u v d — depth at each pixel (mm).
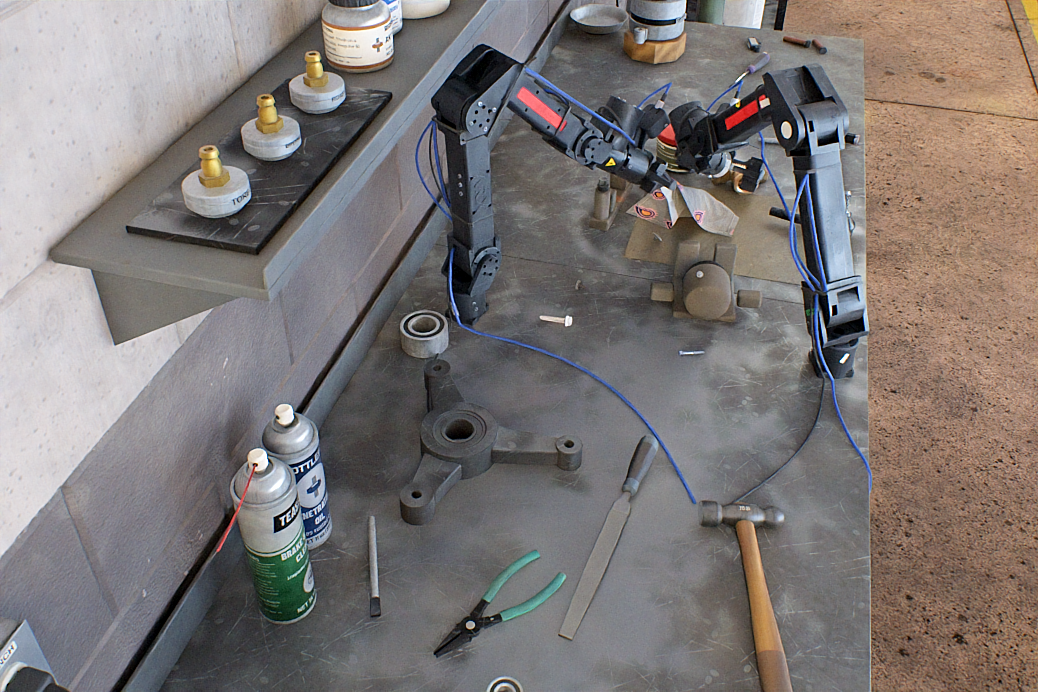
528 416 1400
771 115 1412
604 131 1568
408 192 1626
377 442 1360
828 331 1448
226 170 823
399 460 1332
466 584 1173
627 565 1195
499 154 2017
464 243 1499
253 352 1184
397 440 1362
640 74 2326
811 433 1369
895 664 2080
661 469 1319
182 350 1032
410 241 1677
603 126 1571
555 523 1246
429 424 1327
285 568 1075
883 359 2871
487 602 1146
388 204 1547
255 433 1226
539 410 1410
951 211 3517
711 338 1540
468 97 1337
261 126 890
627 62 2381
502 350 1517
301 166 893
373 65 1070
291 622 1130
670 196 1745
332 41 1058
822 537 1229
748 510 1226
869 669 1083
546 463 1310
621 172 1627
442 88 1370
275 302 1218
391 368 1483
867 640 1112
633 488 1270
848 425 1387
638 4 2322
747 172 1750
